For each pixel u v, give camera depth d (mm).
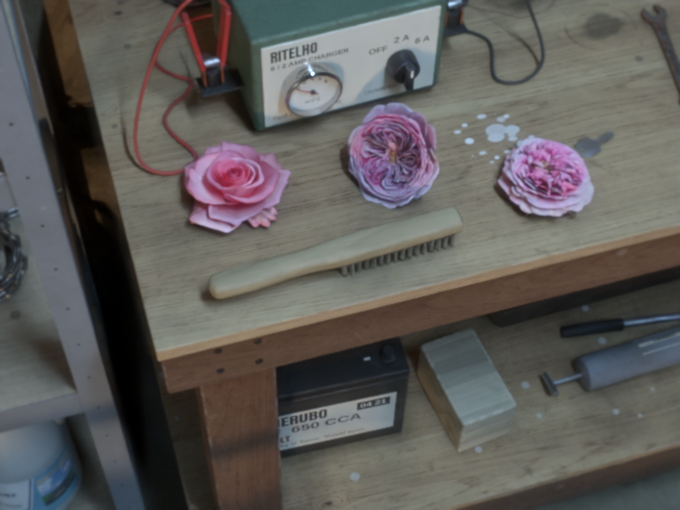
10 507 1804
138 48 1423
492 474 1794
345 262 1206
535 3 1479
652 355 1860
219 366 1257
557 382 1854
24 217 1191
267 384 1394
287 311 1208
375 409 1747
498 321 1915
